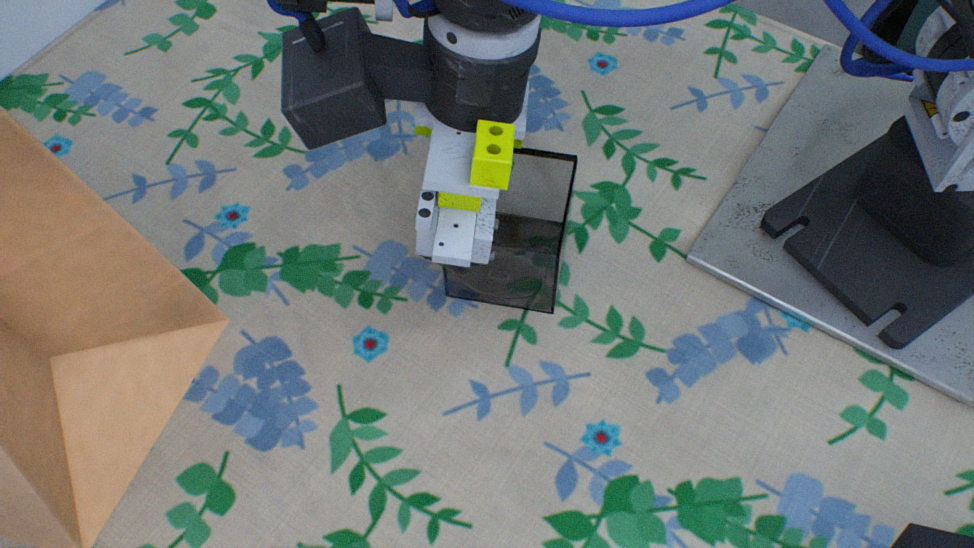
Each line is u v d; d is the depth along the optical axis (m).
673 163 0.648
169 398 0.543
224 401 0.548
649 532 0.500
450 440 0.532
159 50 0.720
